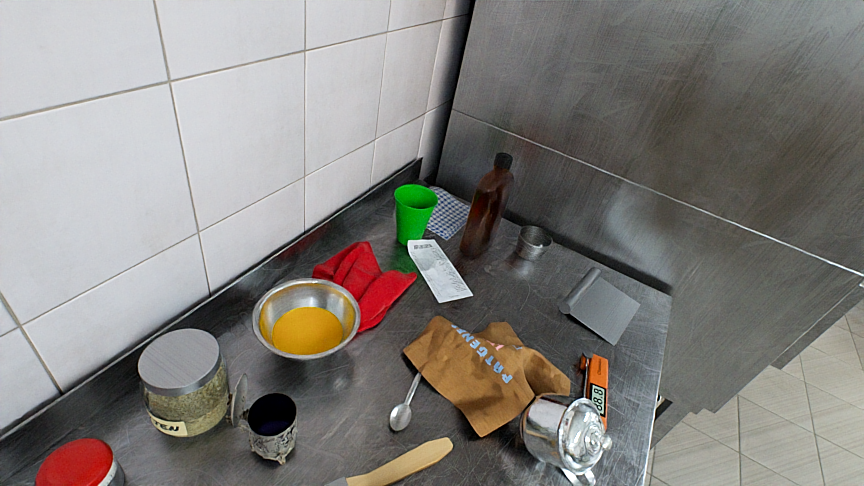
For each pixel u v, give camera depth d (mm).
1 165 360
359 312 640
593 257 984
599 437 522
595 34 772
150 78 433
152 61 428
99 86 397
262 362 625
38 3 335
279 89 588
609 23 753
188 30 445
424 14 821
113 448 506
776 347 881
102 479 436
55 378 489
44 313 447
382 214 949
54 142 385
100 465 438
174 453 513
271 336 626
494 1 826
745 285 853
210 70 487
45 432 480
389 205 980
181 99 472
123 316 531
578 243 985
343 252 831
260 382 601
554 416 540
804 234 763
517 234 985
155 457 506
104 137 420
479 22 858
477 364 626
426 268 841
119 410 539
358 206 879
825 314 809
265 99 574
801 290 808
